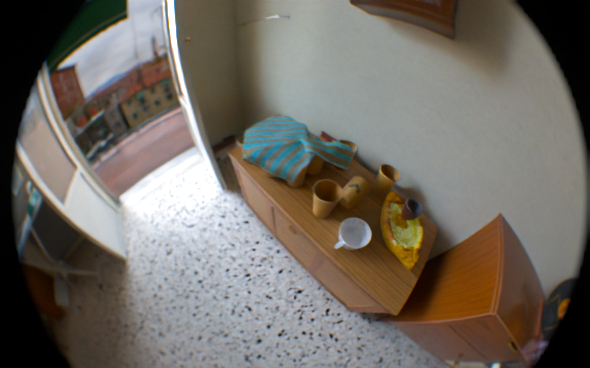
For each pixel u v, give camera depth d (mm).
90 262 571
